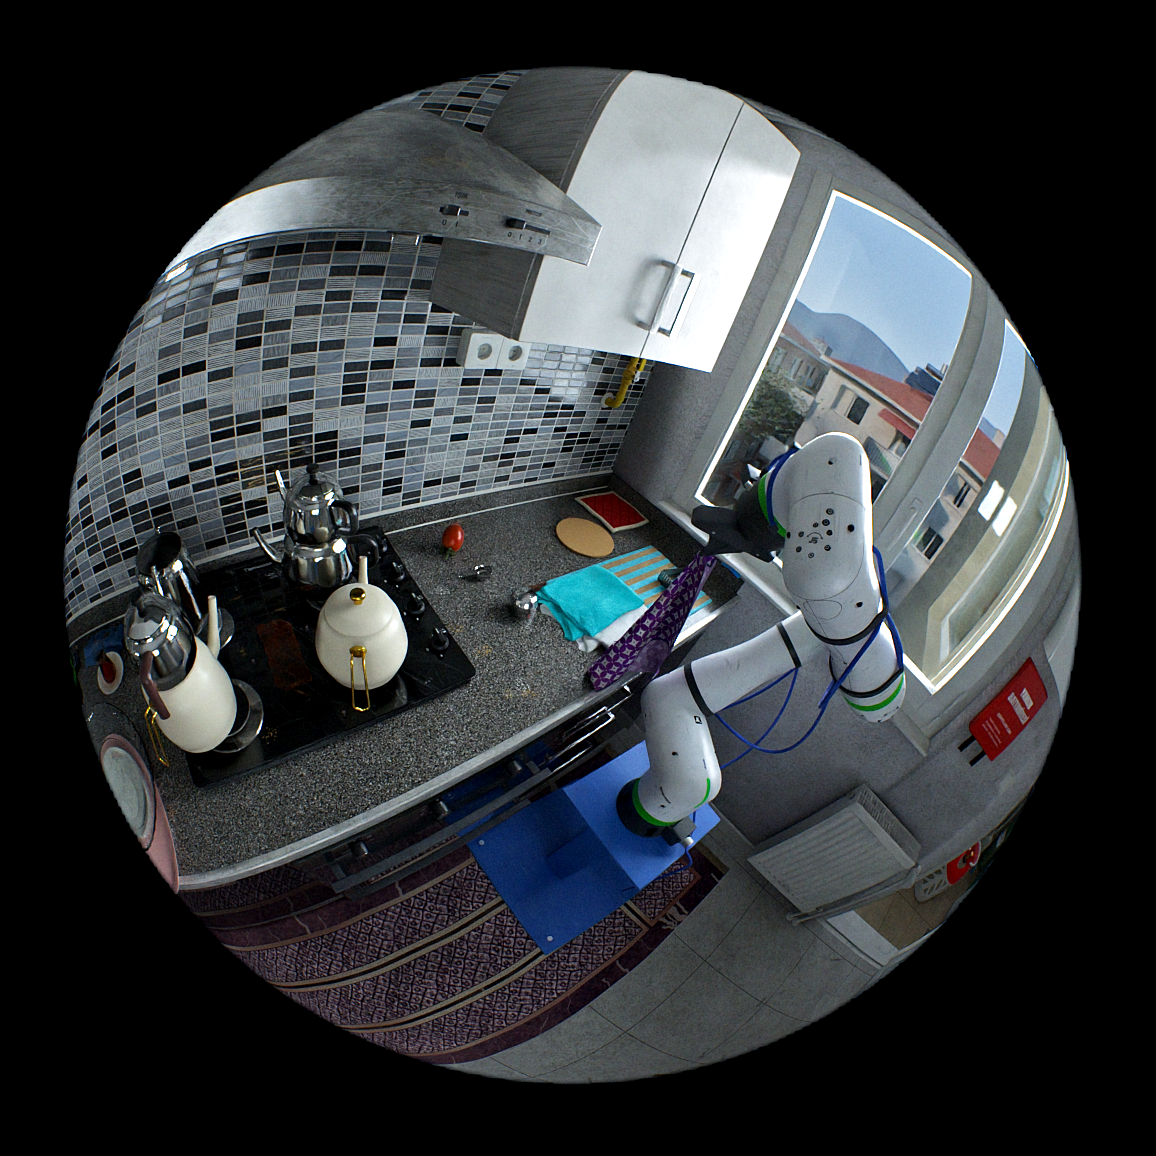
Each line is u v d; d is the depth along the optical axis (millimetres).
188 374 463
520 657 896
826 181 649
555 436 1253
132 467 456
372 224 225
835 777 1171
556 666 908
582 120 340
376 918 980
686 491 1400
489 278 571
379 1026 602
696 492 1381
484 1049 658
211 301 406
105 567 481
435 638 794
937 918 1087
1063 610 474
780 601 1189
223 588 702
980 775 742
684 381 1248
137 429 426
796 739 1267
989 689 738
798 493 438
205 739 428
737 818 1531
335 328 629
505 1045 699
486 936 1057
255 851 426
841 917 1281
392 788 606
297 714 596
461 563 1051
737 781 1494
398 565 923
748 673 811
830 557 368
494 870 1247
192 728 404
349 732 632
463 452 1067
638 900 1288
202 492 626
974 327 551
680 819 793
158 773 409
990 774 708
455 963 944
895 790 998
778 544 552
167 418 476
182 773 443
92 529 409
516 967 990
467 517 1194
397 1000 749
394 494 1005
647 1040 787
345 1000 652
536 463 1281
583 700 862
